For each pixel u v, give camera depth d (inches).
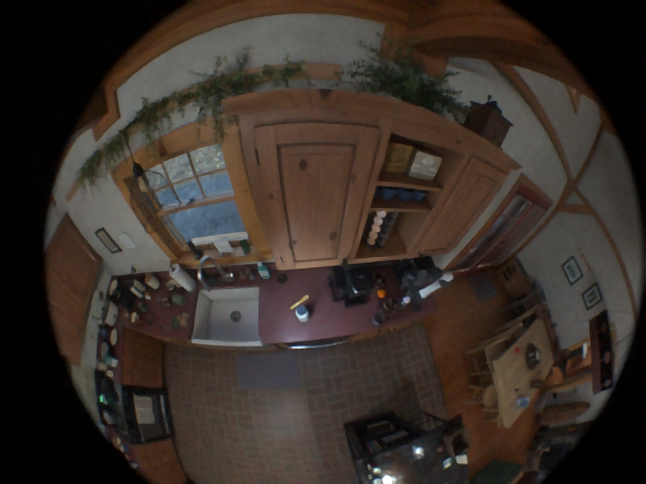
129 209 19.14
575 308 38.96
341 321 47.86
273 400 54.25
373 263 57.82
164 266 39.94
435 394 61.11
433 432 27.05
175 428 24.67
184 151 20.51
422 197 29.18
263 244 43.66
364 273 43.59
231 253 43.13
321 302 50.62
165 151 15.50
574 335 33.67
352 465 36.77
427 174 25.26
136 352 28.33
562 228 53.82
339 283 43.84
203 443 27.00
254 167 16.48
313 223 25.19
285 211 22.42
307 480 28.24
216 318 50.12
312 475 30.90
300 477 29.04
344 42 11.02
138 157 12.34
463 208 27.91
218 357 60.08
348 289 43.74
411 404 58.41
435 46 7.87
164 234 31.79
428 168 24.24
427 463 19.65
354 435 39.36
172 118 12.06
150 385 27.48
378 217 32.57
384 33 9.14
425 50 10.16
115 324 22.86
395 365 70.99
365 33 9.57
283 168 17.20
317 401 57.41
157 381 33.62
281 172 17.57
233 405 47.61
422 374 68.22
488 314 91.53
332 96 11.24
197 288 45.76
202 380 50.12
